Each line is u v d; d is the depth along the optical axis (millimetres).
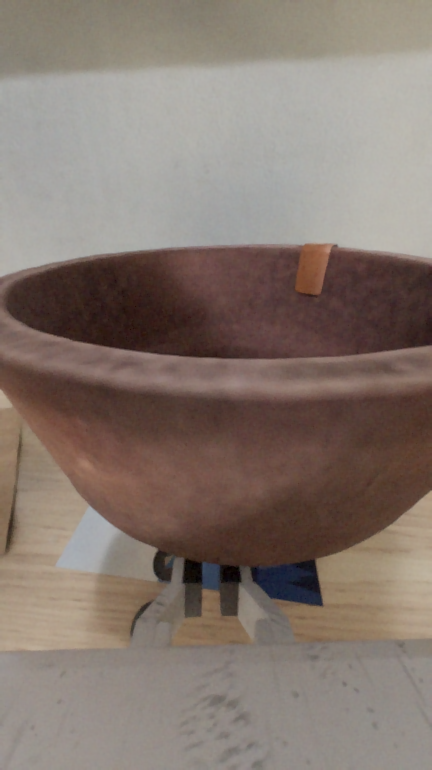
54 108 292
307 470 64
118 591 189
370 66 256
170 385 51
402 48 248
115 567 202
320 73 261
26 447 309
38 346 67
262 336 310
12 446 304
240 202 327
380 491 76
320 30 246
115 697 69
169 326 304
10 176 331
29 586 192
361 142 287
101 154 311
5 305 108
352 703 69
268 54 257
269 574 197
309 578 194
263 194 320
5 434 322
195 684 72
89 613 179
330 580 193
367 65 256
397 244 339
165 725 64
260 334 315
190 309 309
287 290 291
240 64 262
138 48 262
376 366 56
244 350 301
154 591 189
